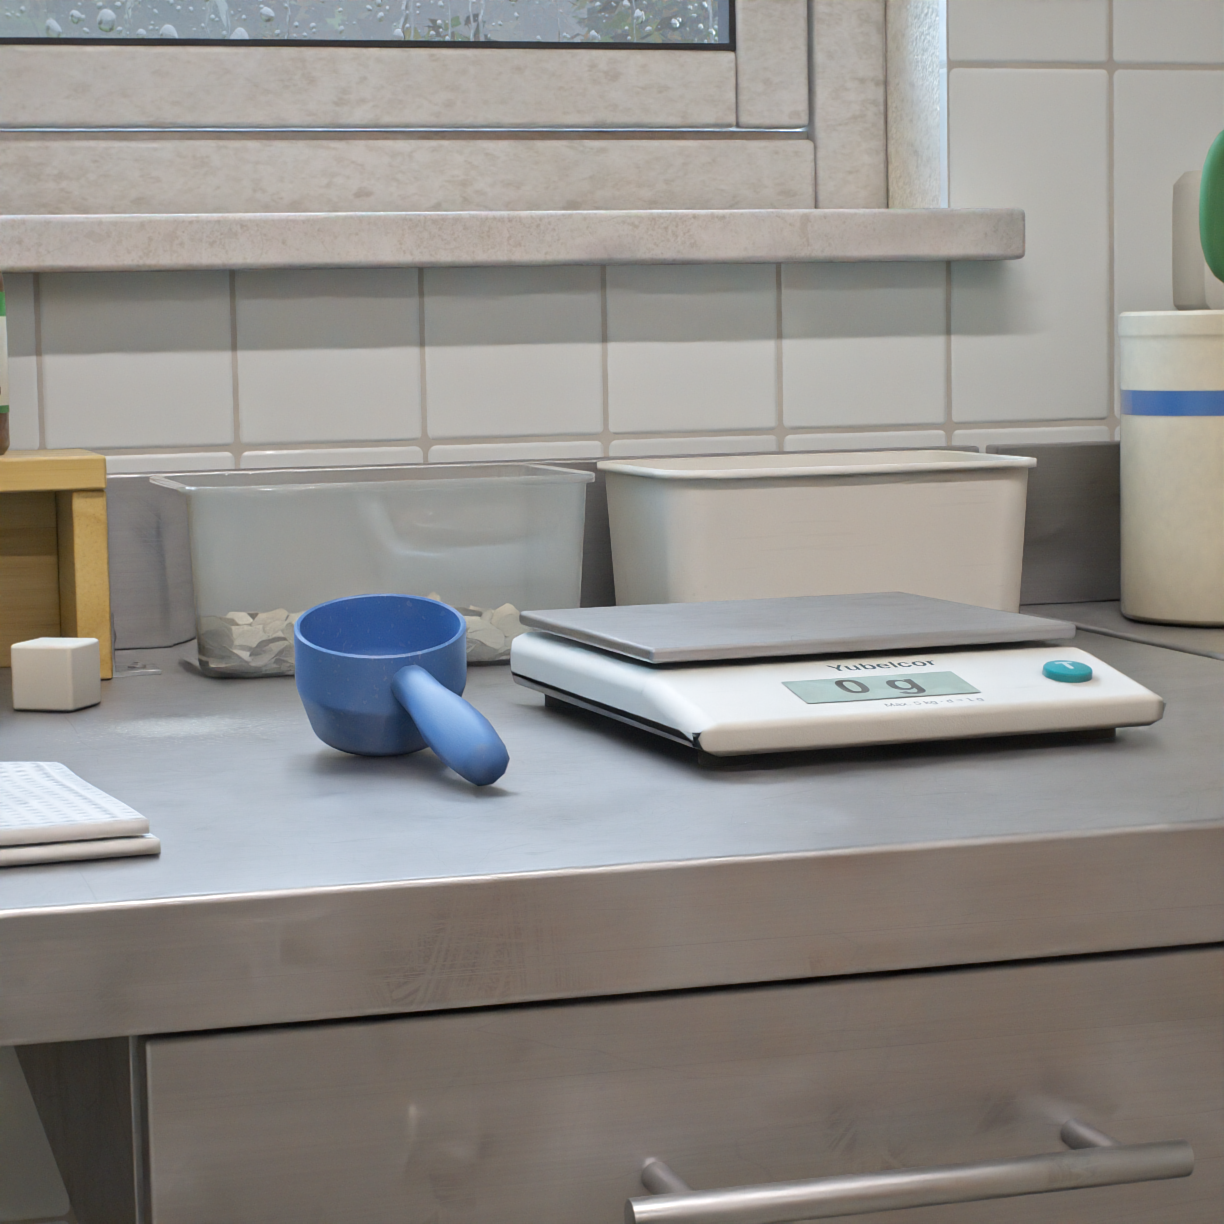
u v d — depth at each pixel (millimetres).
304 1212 850
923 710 1048
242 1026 846
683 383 1561
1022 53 1600
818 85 1658
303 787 1011
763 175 1653
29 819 887
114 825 879
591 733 1132
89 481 1324
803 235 1531
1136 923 905
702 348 1562
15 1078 1493
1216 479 1458
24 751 1112
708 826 916
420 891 838
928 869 883
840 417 1589
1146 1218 929
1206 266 1602
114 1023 816
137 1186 858
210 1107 839
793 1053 889
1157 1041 925
